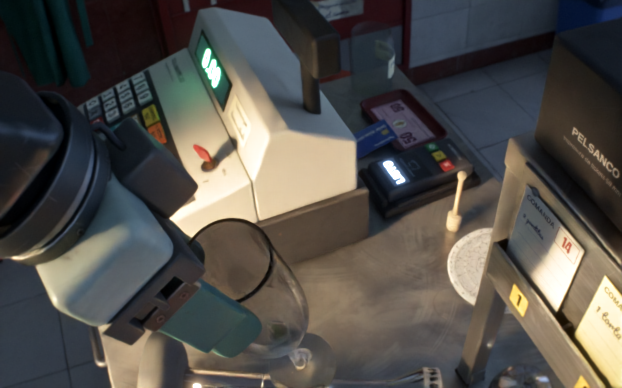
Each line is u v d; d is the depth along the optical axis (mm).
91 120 947
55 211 218
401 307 834
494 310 628
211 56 898
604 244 410
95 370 1814
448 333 800
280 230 834
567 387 470
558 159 454
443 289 850
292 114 775
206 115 873
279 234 839
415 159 977
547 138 460
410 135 1073
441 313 822
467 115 2551
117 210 235
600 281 418
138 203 254
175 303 274
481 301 634
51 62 1887
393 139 1046
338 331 815
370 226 940
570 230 438
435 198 959
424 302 837
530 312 499
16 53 1872
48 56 1868
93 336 949
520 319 519
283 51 927
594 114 397
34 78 1993
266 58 882
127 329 256
